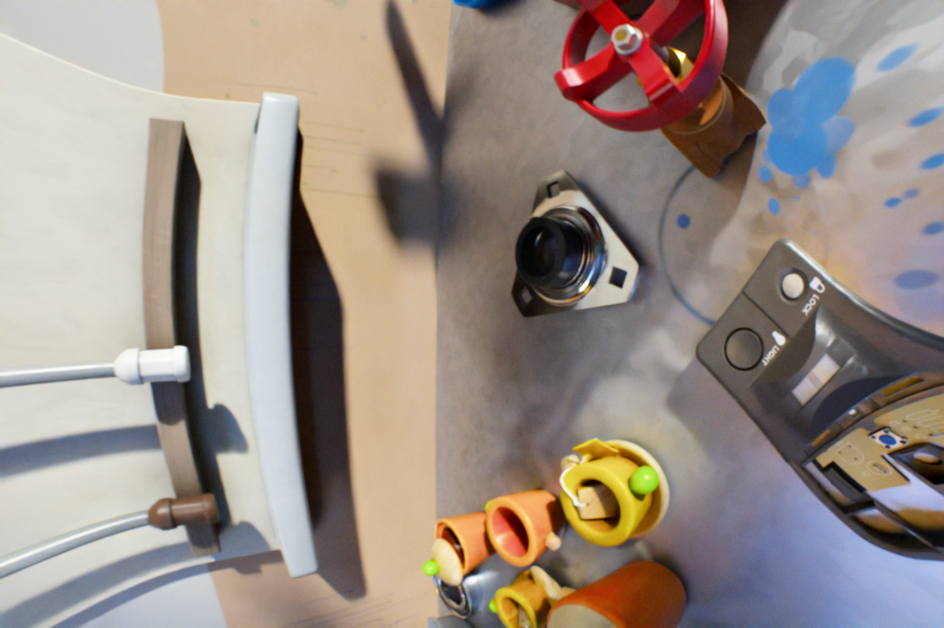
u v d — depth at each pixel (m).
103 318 0.202
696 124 0.122
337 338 0.343
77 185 0.185
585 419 0.245
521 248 0.238
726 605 0.154
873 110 0.107
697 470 0.180
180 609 0.256
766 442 0.149
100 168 0.190
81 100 0.182
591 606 0.157
